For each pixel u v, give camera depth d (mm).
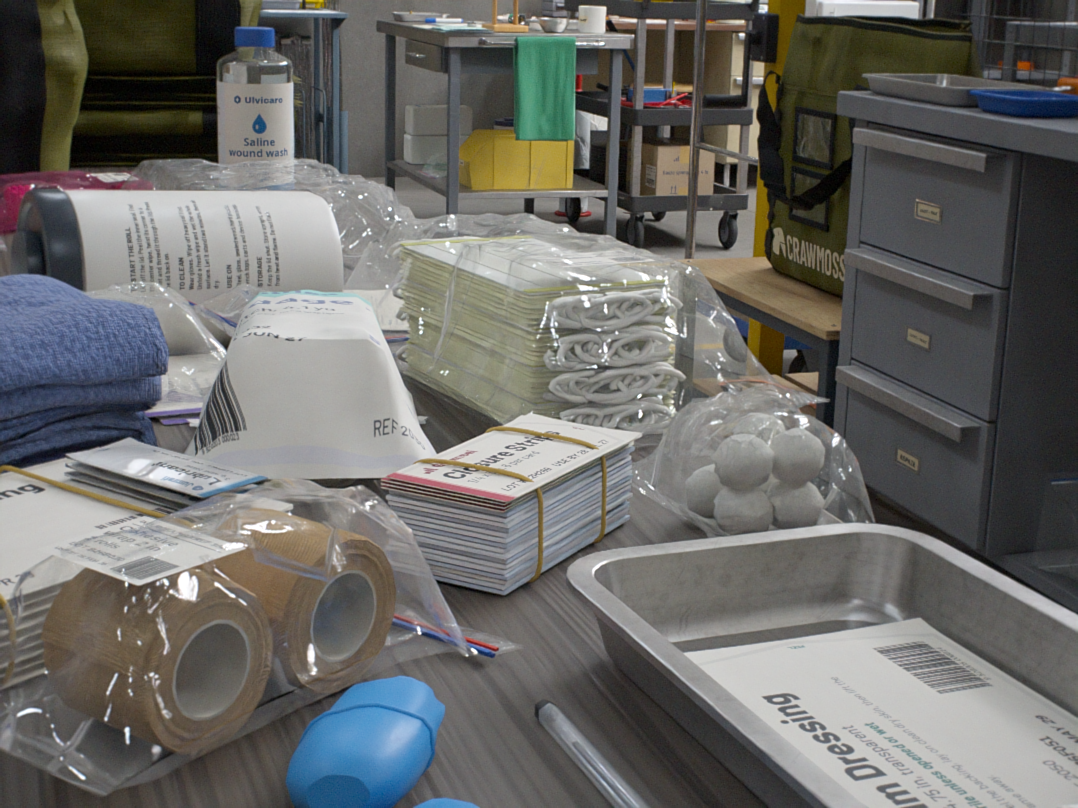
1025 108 2352
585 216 6802
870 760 543
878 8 7802
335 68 7182
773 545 676
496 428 787
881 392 2671
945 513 2573
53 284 839
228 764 553
